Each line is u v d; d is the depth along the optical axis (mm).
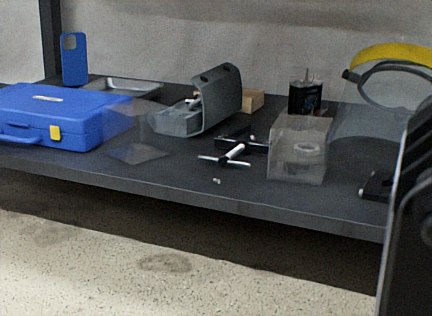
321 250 1426
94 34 2123
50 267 1387
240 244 1459
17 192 1748
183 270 1363
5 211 1643
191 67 2003
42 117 1477
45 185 1787
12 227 1561
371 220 1134
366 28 1721
